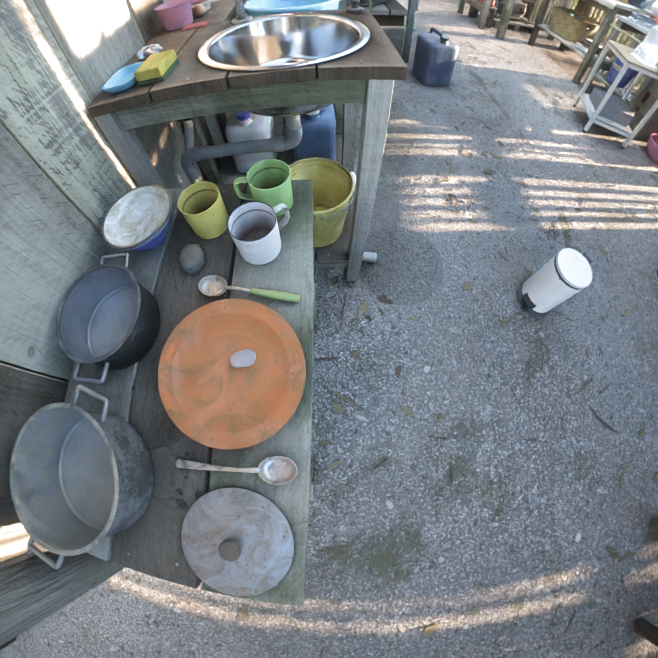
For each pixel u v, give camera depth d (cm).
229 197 67.2
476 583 54.5
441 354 100.2
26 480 30.7
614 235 110.8
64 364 49.0
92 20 52.6
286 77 49.5
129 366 47.7
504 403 85.6
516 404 84.3
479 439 81.1
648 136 140.7
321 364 105.6
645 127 135.7
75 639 51.3
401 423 89.7
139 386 46.3
